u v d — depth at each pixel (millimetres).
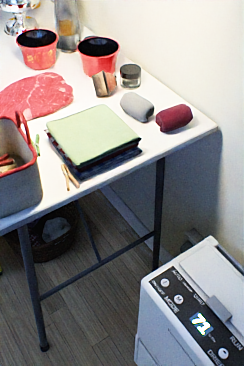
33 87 1057
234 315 882
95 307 1466
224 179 1072
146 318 1023
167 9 1000
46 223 1680
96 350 1356
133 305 1473
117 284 1533
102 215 1775
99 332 1400
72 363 1325
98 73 1035
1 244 1661
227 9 840
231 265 985
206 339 851
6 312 1450
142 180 1490
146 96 1065
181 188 1276
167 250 1538
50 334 1394
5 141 860
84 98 1057
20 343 1371
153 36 1091
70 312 1452
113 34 1263
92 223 1743
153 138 941
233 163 1015
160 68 1121
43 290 1513
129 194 1641
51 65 1154
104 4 1239
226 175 1058
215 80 953
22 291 1510
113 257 1259
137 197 1586
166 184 1348
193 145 1131
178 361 946
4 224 757
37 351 1352
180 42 1007
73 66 1173
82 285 1529
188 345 857
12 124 825
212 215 1187
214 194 1137
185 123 949
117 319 1434
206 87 990
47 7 1474
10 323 1421
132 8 1123
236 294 918
